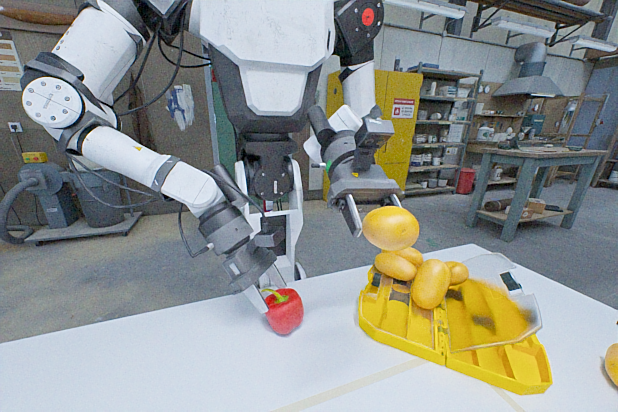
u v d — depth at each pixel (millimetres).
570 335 487
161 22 444
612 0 4705
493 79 4169
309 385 386
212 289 1692
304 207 3391
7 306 1509
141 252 2157
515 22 3363
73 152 442
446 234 2612
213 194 434
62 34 2239
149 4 410
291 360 427
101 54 410
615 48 4284
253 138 594
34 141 2417
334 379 396
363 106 670
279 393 374
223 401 362
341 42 568
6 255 2076
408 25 3595
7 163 2400
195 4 447
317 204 3527
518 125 4712
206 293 1652
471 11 3874
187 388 379
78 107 388
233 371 406
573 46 4664
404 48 3439
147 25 512
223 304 556
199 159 2984
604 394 380
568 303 576
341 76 651
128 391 374
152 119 2692
